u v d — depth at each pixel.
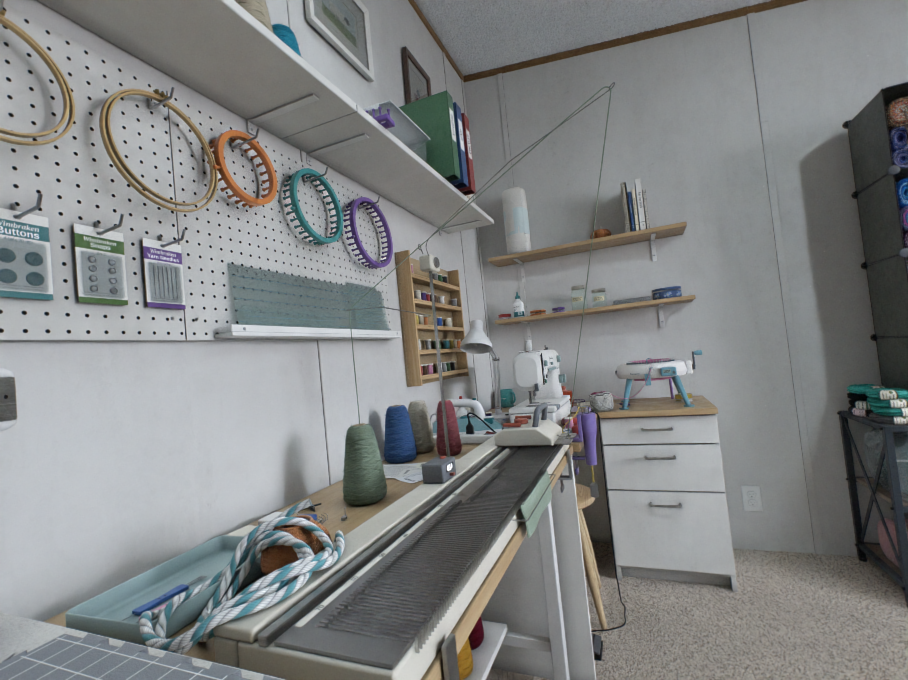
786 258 2.063
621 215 2.338
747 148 2.121
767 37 2.089
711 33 2.177
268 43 0.820
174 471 0.809
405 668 0.395
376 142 1.220
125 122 0.774
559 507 1.398
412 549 0.615
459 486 0.903
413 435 1.379
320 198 1.252
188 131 0.886
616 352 2.350
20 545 0.605
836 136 1.991
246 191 1.007
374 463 0.982
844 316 1.982
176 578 0.687
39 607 0.617
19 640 0.447
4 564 0.589
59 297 0.658
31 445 0.627
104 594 0.602
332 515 0.919
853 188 1.969
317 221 1.229
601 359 2.379
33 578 0.614
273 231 1.071
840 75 1.985
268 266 1.044
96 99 0.735
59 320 0.655
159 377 0.802
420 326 1.659
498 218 2.597
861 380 1.961
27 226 0.624
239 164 0.997
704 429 1.810
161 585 0.668
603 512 2.338
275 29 1.004
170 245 0.816
